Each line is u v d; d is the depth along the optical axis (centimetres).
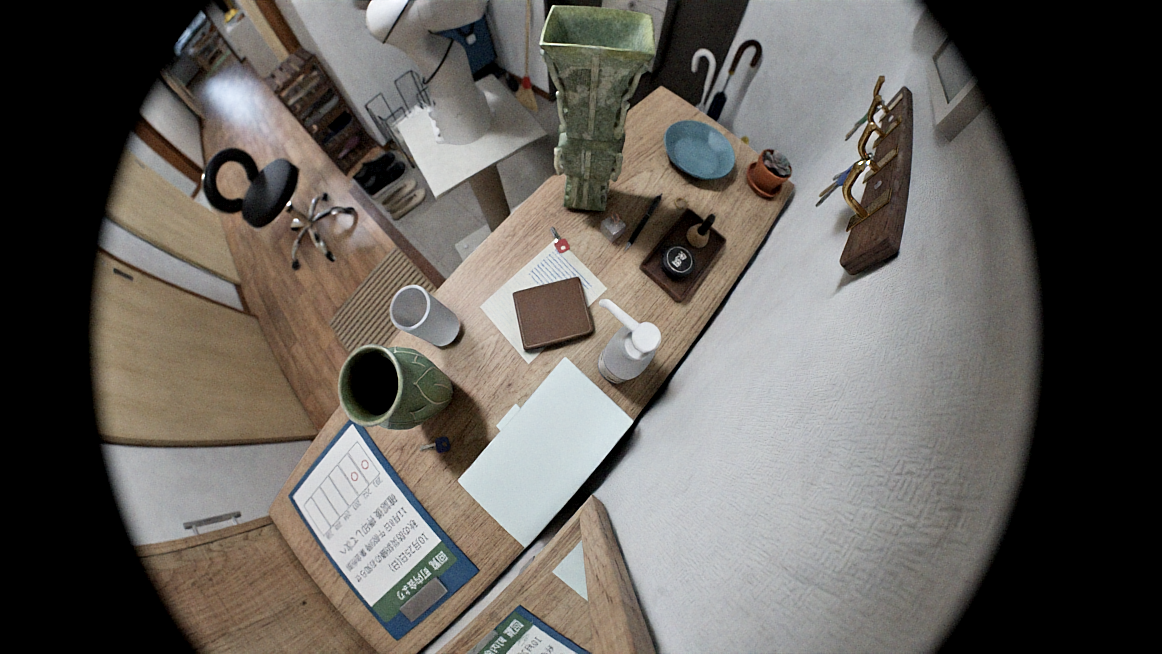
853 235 16.8
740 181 54.5
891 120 18.3
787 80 76.7
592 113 32.0
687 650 9.3
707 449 21.9
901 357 9.7
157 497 36.6
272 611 27.0
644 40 24.8
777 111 88.7
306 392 137.3
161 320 68.7
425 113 75.4
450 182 69.8
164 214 91.6
